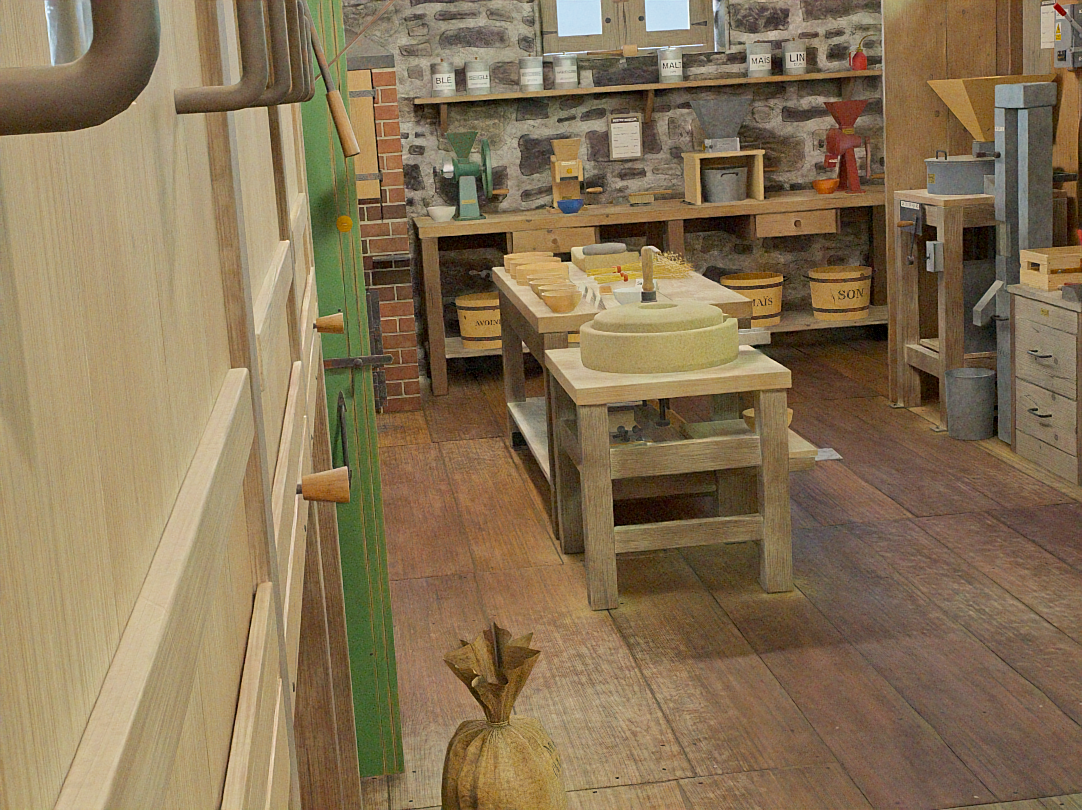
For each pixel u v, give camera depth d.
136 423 0.538
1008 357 6.337
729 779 3.532
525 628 4.597
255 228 1.333
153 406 0.585
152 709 0.436
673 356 4.698
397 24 8.472
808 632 4.423
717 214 8.195
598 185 8.754
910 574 4.870
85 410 0.441
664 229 8.788
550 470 5.454
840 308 8.518
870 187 8.767
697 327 4.755
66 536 0.398
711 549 5.248
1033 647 4.209
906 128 7.129
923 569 4.908
